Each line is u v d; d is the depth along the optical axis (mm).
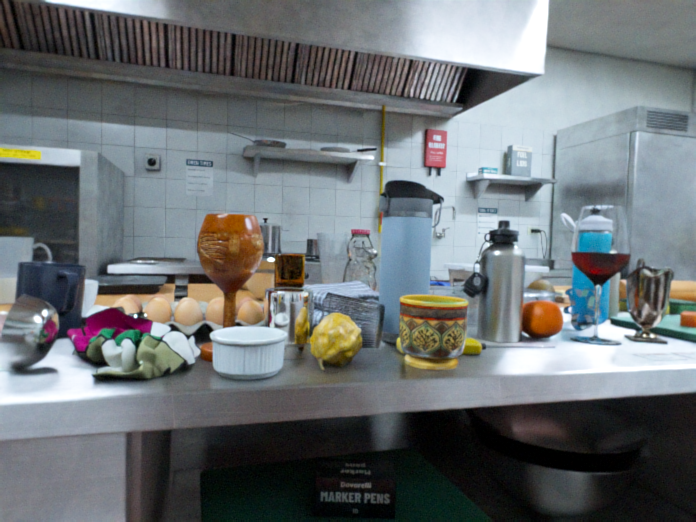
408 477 926
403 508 817
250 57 3182
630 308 861
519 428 1115
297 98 3524
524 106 4057
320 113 3591
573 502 857
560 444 1082
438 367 614
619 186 3460
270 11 2403
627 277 862
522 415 1127
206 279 3426
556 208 4076
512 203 4070
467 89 3651
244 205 3473
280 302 638
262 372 548
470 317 1078
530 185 4029
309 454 1132
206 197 3400
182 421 502
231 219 612
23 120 3078
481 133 3960
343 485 782
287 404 531
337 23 2496
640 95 4373
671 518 926
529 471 857
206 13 2322
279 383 538
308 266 2801
